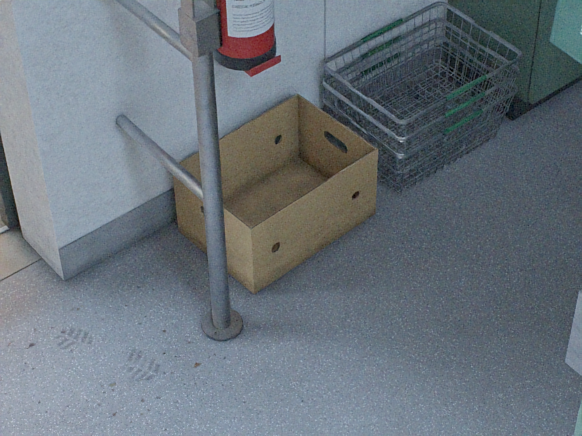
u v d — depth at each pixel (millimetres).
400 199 3506
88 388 3073
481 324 3192
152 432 2980
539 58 3519
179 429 2985
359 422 2991
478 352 3130
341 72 3527
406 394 3045
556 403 3020
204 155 2804
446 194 3517
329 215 3321
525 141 3664
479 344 3148
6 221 3420
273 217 3157
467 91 3823
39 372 3109
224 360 3126
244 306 3246
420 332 3177
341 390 3056
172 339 3174
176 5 3049
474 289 3273
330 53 3506
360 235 3413
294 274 3319
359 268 3330
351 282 3297
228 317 3167
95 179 3191
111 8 2927
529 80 3587
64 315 3234
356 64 3550
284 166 3597
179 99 3228
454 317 3209
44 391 3068
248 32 3011
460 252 3364
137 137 3071
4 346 3167
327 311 3230
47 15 2822
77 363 3126
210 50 2610
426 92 3822
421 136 3377
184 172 2974
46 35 2850
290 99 3461
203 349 3151
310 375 3089
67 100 2992
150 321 3216
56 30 2860
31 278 3324
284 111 3470
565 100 3787
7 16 2793
